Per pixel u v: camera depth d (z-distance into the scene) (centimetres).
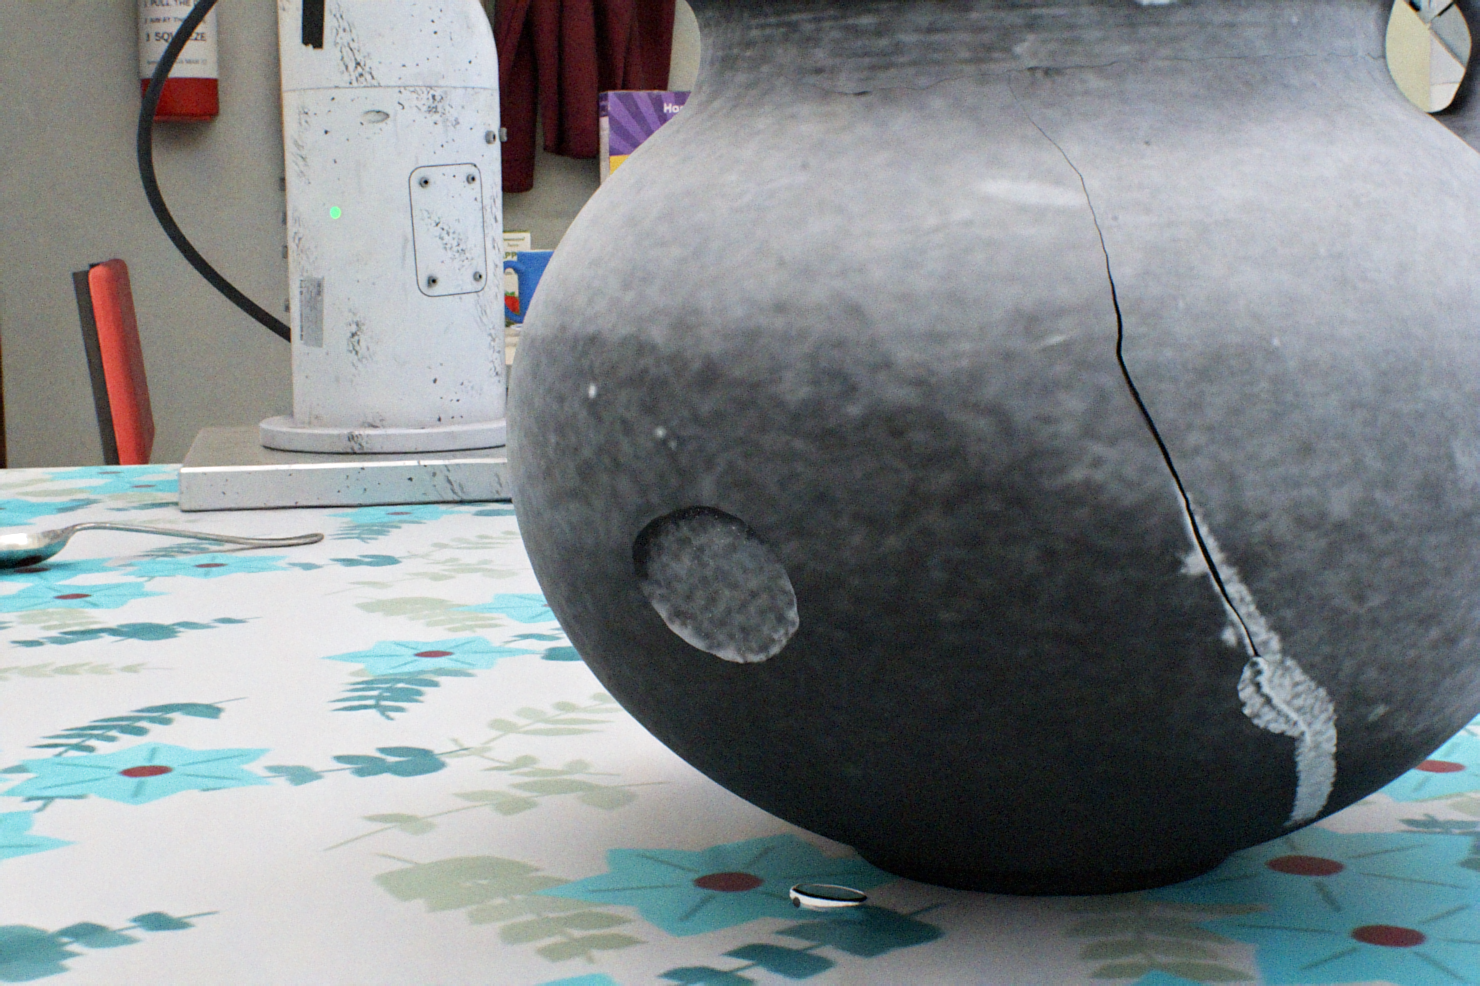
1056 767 38.3
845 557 37.2
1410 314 37.4
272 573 83.1
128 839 48.3
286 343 334.4
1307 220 37.4
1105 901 43.1
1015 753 38.2
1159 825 39.8
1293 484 36.4
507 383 234.0
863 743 38.9
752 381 37.7
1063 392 36.1
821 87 40.3
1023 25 39.0
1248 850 46.3
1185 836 40.4
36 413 329.6
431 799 51.2
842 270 37.5
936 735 38.2
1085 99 38.5
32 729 58.7
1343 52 40.8
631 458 39.3
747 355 37.9
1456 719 41.0
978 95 38.9
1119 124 38.1
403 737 57.2
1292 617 37.0
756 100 41.3
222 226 331.2
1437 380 37.4
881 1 39.8
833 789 40.3
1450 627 38.6
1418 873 44.5
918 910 42.7
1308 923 41.6
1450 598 38.2
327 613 74.7
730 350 38.1
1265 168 37.8
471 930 41.9
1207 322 36.3
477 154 106.3
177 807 50.8
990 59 39.1
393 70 103.8
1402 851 46.0
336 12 103.7
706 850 46.8
